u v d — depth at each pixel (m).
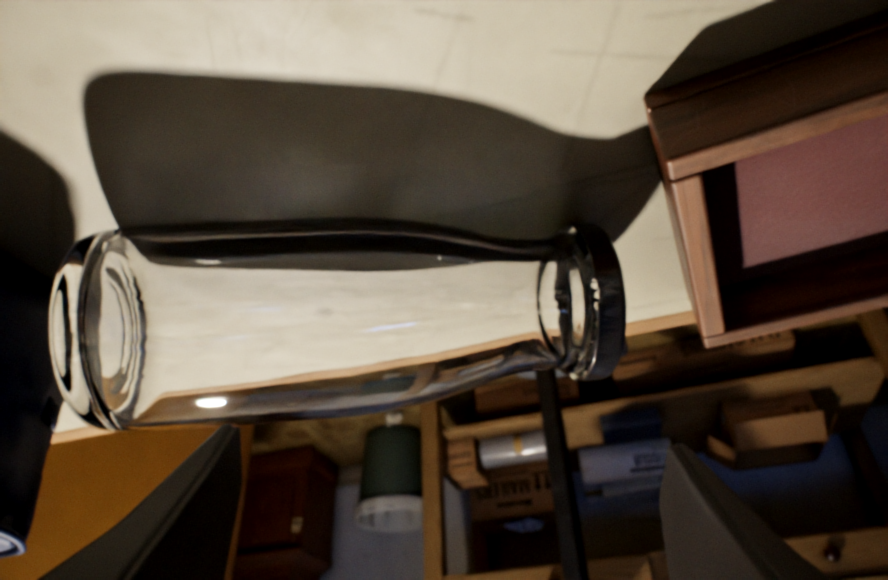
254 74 0.163
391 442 2.334
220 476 0.099
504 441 2.073
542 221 0.210
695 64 0.165
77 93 0.165
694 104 0.162
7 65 0.158
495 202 0.202
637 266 0.231
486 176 0.193
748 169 0.185
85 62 0.158
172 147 0.180
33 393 0.205
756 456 1.936
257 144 0.181
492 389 2.150
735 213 0.200
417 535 2.443
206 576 0.096
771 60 0.160
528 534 2.320
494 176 0.193
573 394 2.066
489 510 2.115
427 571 1.735
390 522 2.401
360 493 2.291
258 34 0.154
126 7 0.147
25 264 0.219
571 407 2.119
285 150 0.183
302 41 0.156
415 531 2.454
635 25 0.155
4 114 0.170
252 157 0.184
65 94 0.165
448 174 0.192
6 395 0.198
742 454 1.950
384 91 0.168
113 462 0.977
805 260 0.220
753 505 2.151
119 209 0.199
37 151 0.180
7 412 0.197
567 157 0.188
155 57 0.158
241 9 0.149
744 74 0.161
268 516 2.383
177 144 0.180
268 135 0.178
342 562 2.473
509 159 0.188
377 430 2.385
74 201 0.196
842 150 0.180
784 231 0.207
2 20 0.149
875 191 0.194
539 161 0.189
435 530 1.792
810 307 0.214
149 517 0.083
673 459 0.106
